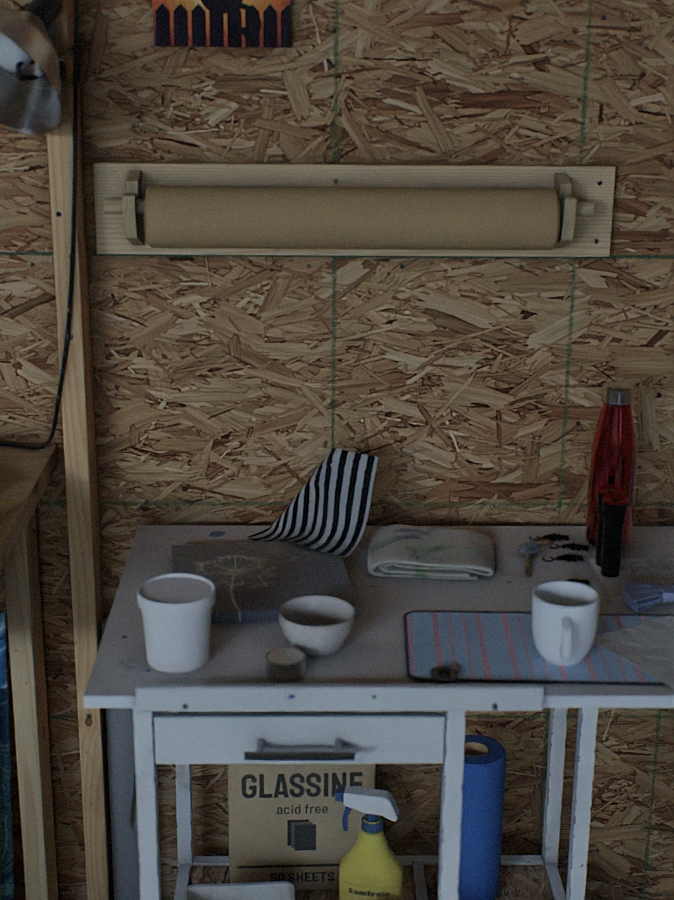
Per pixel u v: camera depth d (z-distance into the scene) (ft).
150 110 7.044
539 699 5.696
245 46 6.898
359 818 7.643
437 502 7.712
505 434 7.599
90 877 8.066
